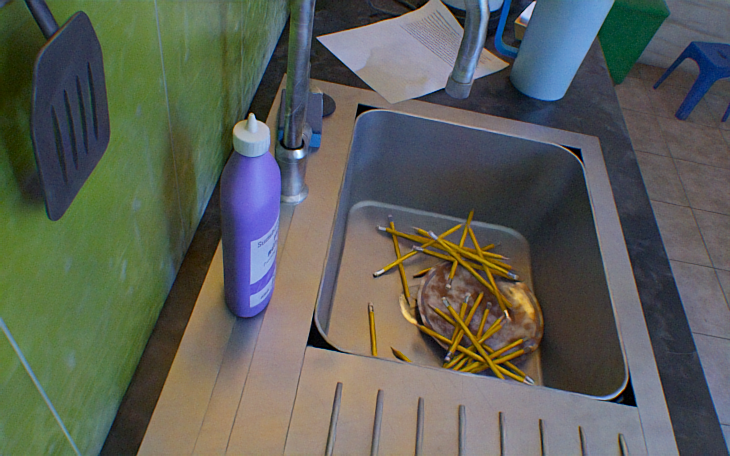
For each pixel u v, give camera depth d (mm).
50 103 268
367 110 912
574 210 863
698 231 2089
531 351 836
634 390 620
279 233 690
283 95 822
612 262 745
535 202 972
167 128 511
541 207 967
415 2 1150
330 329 834
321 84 907
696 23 2707
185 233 635
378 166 965
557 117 955
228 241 521
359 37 1025
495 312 893
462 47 559
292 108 631
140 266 510
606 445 572
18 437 350
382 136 922
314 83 906
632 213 821
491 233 1016
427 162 949
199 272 639
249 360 574
